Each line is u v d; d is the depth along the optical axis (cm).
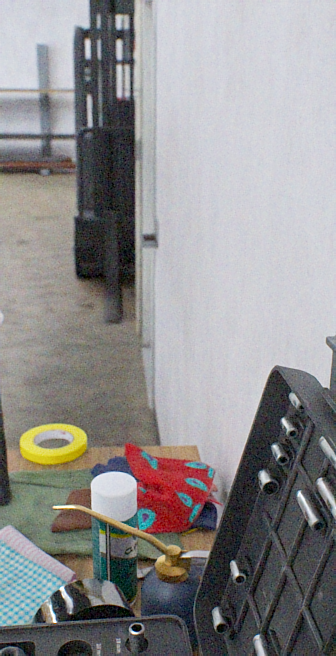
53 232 800.2
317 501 56.4
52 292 575.0
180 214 212.1
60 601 80.7
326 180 68.7
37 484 125.1
